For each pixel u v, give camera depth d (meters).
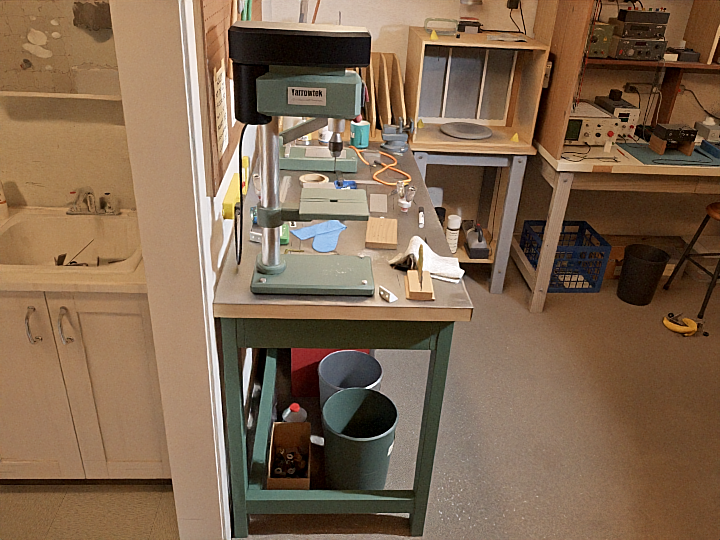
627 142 3.050
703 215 3.660
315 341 1.538
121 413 1.804
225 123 1.483
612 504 2.060
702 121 3.381
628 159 2.801
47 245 1.887
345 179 2.205
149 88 1.154
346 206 1.433
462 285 1.570
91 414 1.790
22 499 1.952
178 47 1.122
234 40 1.231
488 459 2.210
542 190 3.530
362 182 2.174
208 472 1.634
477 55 2.995
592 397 2.547
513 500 2.053
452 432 2.322
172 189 1.252
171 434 1.564
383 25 3.060
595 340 2.920
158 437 1.845
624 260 3.203
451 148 2.832
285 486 1.907
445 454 2.220
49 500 1.954
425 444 1.723
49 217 1.871
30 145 1.856
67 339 1.648
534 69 2.825
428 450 1.735
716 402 2.561
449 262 1.668
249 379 2.378
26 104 1.798
